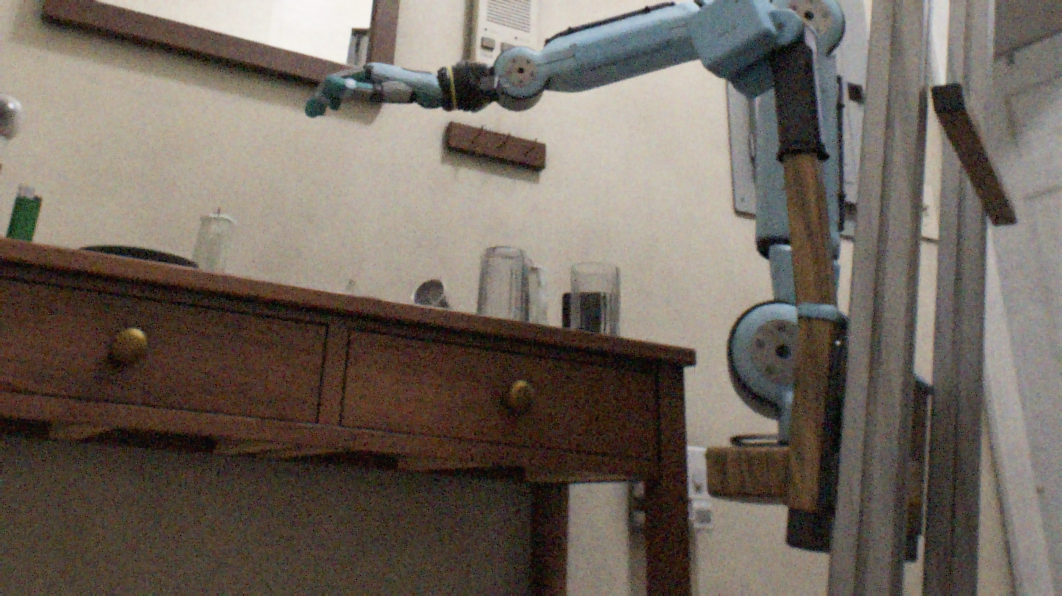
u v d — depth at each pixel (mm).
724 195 1931
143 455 1312
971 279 1288
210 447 1302
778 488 1109
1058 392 2946
